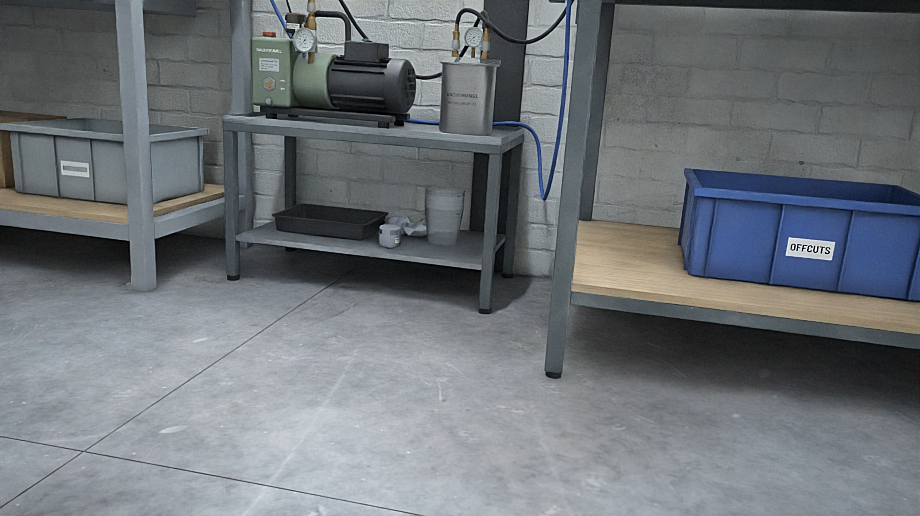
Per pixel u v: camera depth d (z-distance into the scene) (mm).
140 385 1435
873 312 1450
